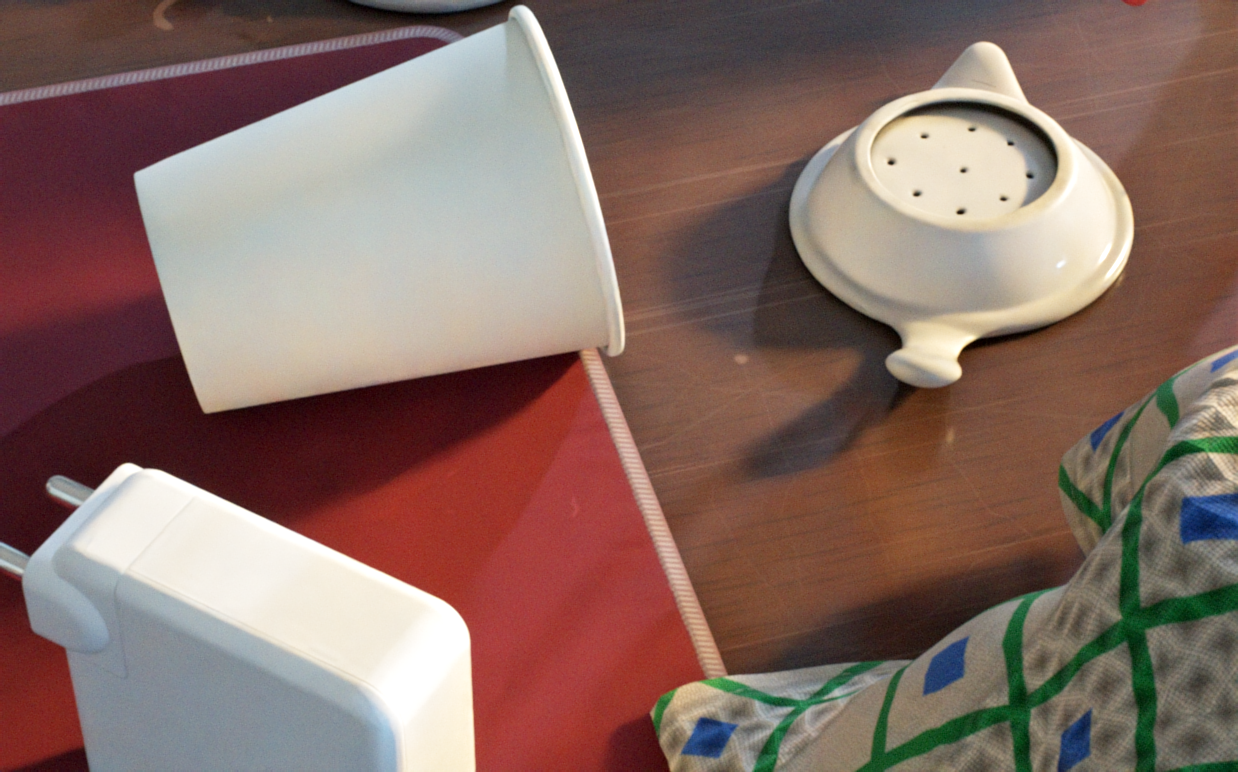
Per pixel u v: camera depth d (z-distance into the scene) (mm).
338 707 483
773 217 685
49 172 690
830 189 672
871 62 728
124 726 527
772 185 693
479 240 593
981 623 527
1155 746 472
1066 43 735
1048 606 515
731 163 699
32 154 694
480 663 582
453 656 493
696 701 569
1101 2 747
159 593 496
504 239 593
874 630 593
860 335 656
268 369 603
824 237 669
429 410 634
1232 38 737
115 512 509
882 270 657
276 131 606
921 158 673
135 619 500
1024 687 508
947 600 599
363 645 487
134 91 712
